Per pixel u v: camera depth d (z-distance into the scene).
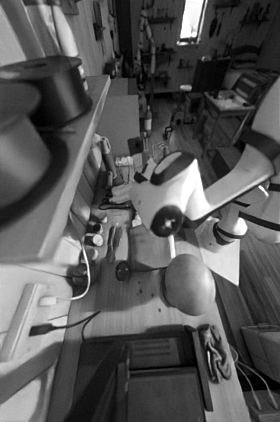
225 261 0.676
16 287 0.266
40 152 0.156
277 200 0.355
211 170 1.983
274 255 1.271
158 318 0.422
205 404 0.272
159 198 0.201
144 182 0.287
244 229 0.524
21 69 0.212
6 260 0.106
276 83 0.183
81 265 0.452
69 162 0.174
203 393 0.279
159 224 0.201
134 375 0.298
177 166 0.214
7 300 0.247
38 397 0.306
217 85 3.335
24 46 0.312
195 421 0.262
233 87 2.908
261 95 2.337
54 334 0.369
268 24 2.853
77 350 0.388
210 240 0.681
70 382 0.355
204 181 1.860
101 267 0.515
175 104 3.475
